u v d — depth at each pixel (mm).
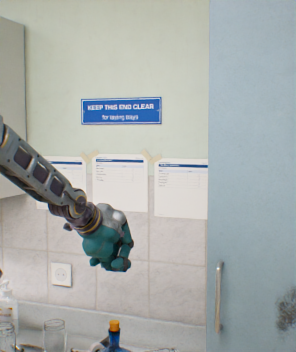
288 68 905
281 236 935
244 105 939
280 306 947
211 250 986
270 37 912
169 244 1577
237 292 974
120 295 1654
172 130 1543
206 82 1493
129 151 1600
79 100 1649
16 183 1035
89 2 1606
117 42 1583
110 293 1667
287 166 921
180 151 1540
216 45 948
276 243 940
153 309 1616
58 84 1671
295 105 907
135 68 1569
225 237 974
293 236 927
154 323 1592
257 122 933
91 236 1224
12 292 1809
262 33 917
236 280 973
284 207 929
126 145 1602
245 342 977
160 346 1592
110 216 1275
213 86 957
